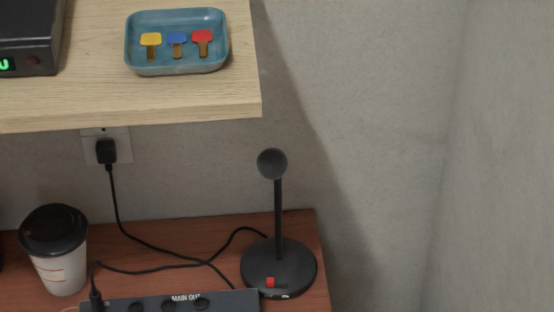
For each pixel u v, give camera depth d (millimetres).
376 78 1296
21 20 958
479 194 1226
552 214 959
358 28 1236
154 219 1443
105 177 1374
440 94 1327
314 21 1221
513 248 1096
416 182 1443
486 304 1227
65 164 1349
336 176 1418
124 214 1429
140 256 1378
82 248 1275
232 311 1242
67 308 1304
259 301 1312
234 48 990
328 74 1283
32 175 1357
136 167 1366
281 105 1313
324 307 1303
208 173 1388
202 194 1416
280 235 1300
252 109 927
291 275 1319
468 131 1259
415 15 1230
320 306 1305
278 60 1259
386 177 1429
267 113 1320
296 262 1335
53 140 1316
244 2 1059
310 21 1221
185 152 1355
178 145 1345
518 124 1048
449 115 1355
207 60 967
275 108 1315
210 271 1355
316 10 1210
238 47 992
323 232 1500
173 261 1370
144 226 1424
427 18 1235
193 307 1247
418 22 1238
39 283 1339
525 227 1047
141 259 1373
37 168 1349
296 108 1319
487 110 1165
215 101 921
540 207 994
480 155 1209
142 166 1366
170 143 1341
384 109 1336
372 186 1440
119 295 1321
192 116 925
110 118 917
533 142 1002
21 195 1382
